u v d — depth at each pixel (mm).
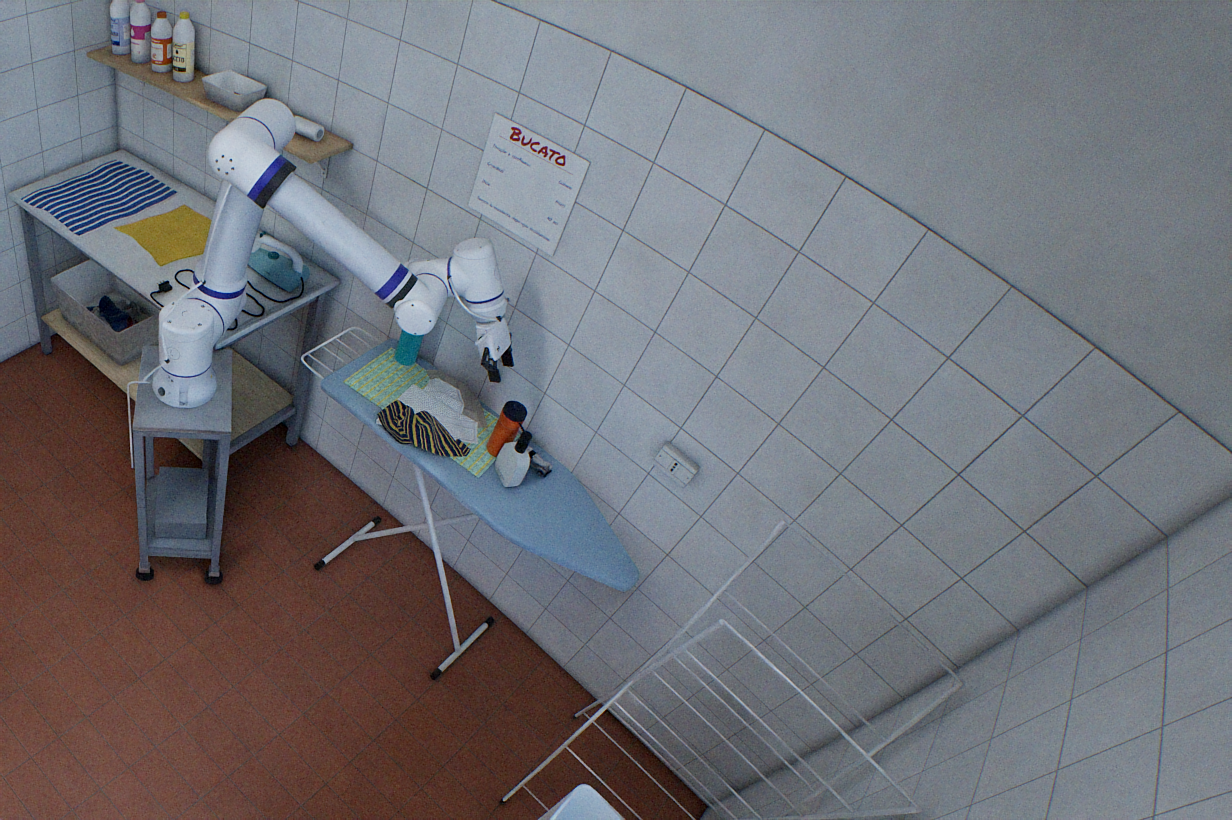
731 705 2146
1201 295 748
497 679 2741
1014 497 1168
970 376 1148
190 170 2885
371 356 2406
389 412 2238
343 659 2787
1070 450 1033
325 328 2826
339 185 2342
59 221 2789
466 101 1796
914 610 1482
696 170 1426
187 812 2472
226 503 3171
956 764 1185
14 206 3039
